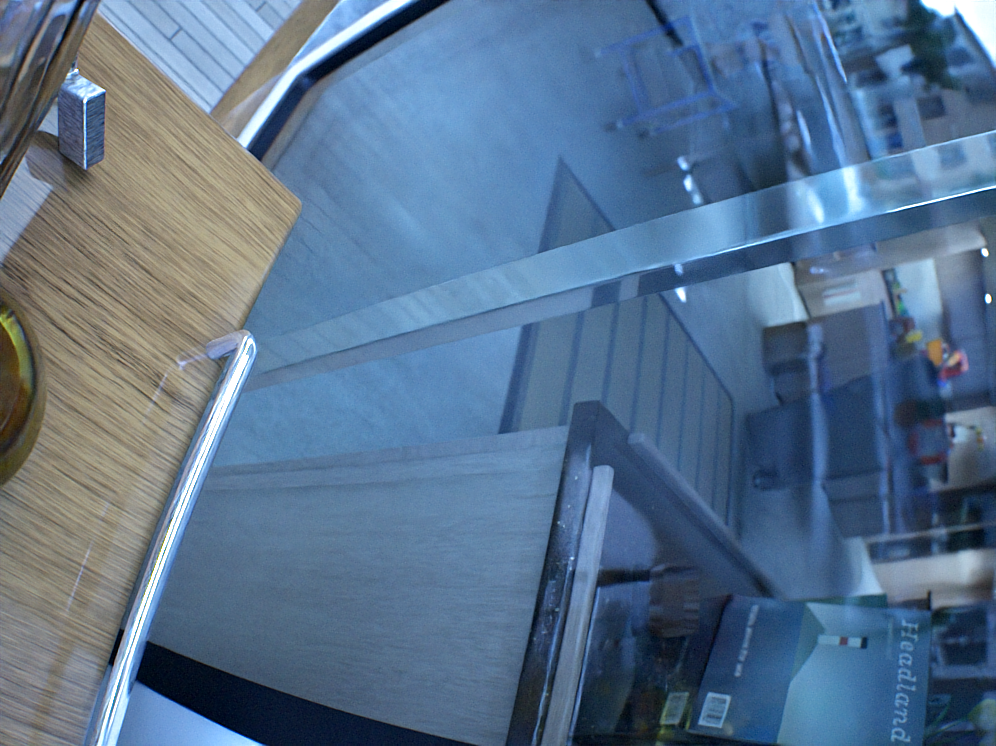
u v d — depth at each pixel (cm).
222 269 33.2
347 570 71.2
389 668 60.0
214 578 85.5
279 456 132.6
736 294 421.1
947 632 618.3
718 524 79.3
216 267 32.9
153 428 28.6
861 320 442.7
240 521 89.4
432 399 173.2
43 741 20.4
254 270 34.9
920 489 527.5
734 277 424.8
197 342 31.4
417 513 70.1
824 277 580.9
